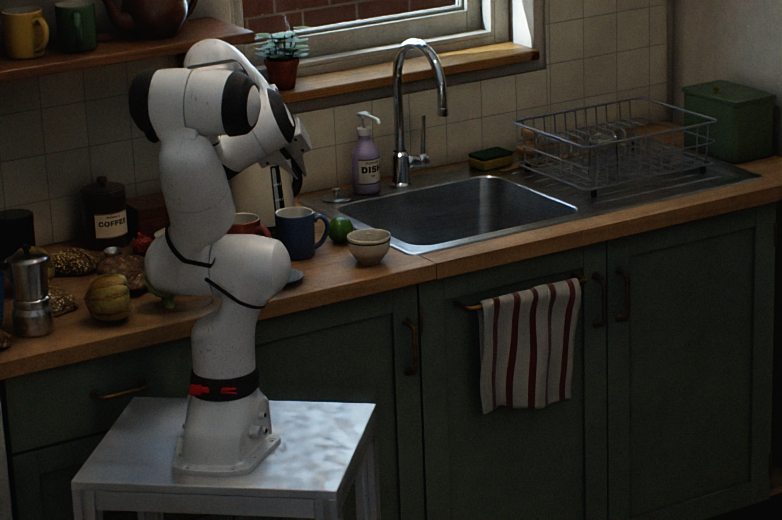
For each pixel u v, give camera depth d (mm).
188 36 4358
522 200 4771
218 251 3583
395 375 4325
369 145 4718
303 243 4300
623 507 4749
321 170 4787
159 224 4476
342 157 4807
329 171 4799
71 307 4058
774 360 5064
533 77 5031
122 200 4415
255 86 3433
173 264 3574
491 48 5026
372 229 4309
